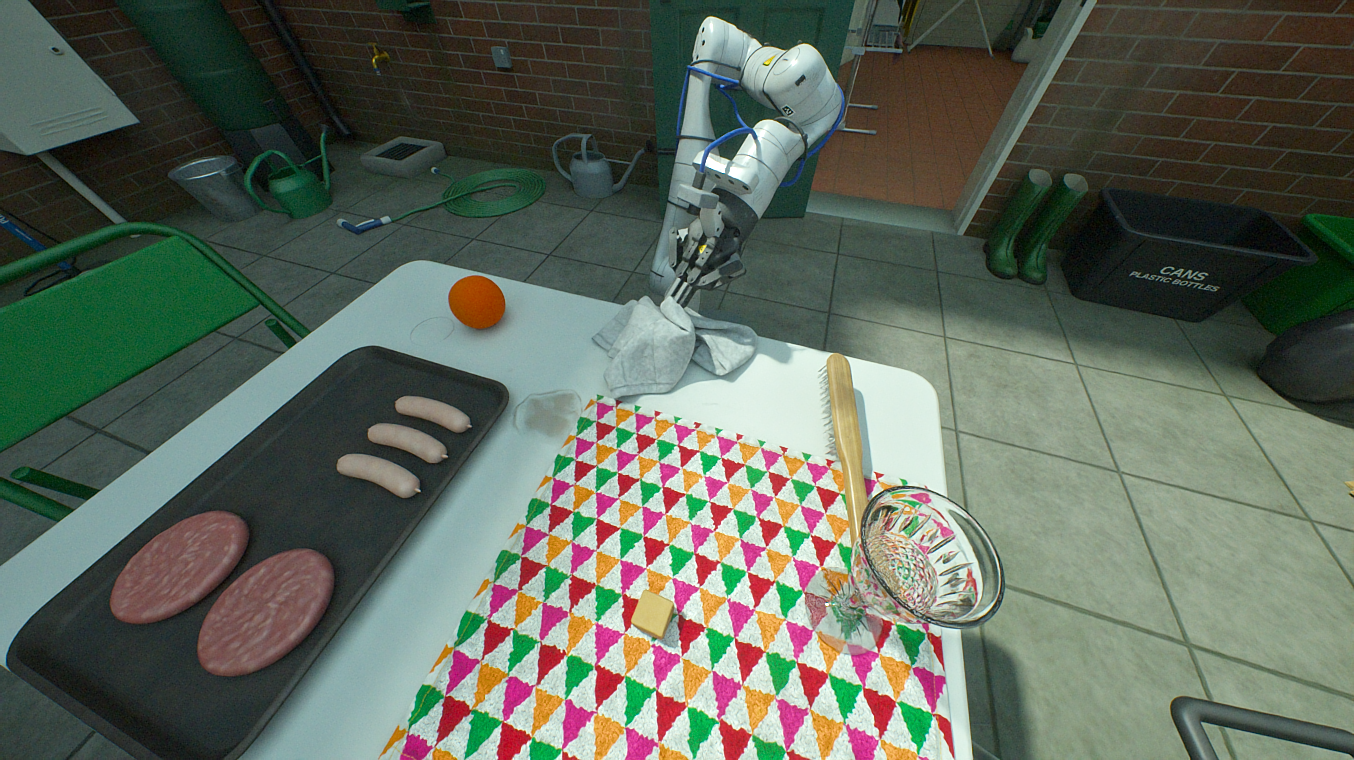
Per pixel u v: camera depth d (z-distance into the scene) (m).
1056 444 1.280
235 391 0.538
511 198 2.336
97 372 0.666
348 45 2.433
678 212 0.813
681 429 0.488
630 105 2.149
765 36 1.614
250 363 1.529
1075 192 1.650
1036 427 1.321
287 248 2.040
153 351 0.711
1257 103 1.441
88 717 0.307
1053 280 1.827
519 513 0.428
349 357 0.554
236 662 0.329
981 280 1.831
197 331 0.751
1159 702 0.869
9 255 1.837
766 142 0.503
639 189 2.431
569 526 0.413
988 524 1.118
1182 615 0.973
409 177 2.534
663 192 2.072
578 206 2.301
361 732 0.315
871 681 0.330
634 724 0.314
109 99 1.863
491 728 0.313
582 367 0.561
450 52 2.260
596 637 0.351
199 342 1.605
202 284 0.758
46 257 0.636
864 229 2.120
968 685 0.890
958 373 1.474
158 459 0.472
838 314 1.687
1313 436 1.292
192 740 0.311
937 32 4.701
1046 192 1.696
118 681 0.335
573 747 0.306
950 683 0.333
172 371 1.506
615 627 0.356
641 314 0.553
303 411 0.511
